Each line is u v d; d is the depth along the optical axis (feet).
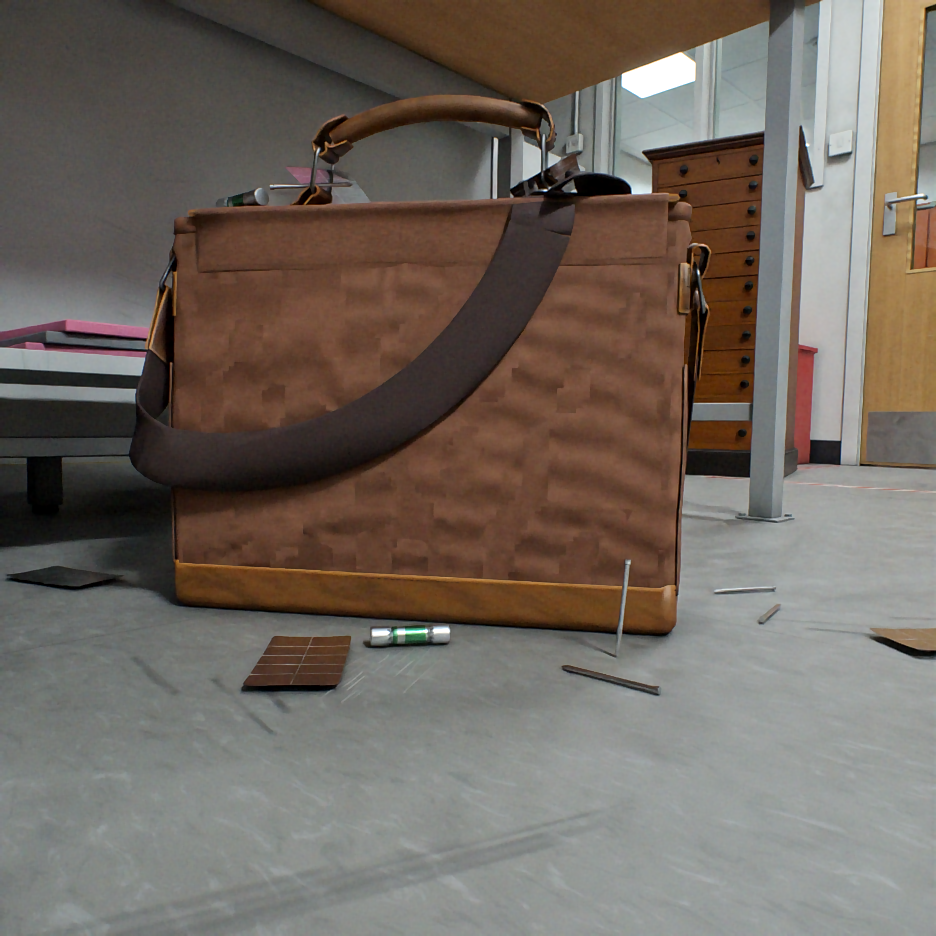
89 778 1.018
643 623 1.735
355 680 1.418
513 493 1.753
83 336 2.430
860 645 1.704
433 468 1.778
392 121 1.855
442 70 4.656
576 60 4.562
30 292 3.347
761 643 1.706
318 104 4.339
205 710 1.261
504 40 4.338
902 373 9.512
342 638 1.637
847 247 9.915
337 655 1.526
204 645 1.620
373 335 1.787
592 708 1.299
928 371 9.308
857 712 1.302
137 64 3.614
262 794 0.983
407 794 0.989
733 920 0.748
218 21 3.702
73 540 2.945
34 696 1.310
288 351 1.826
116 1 3.530
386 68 4.349
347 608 1.855
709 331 7.400
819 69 10.048
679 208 1.674
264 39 3.870
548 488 1.736
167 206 3.756
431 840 0.882
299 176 1.951
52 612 1.868
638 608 1.732
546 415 1.731
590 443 1.719
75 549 2.749
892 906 0.774
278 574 1.871
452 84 4.722
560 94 5.038
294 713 1.254
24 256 3.321
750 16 4.039
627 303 1.698
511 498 1.755
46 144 3.357
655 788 1.017
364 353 1.791
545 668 1.507
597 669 1.506
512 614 1.784
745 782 1.039
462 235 1.753
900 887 0.807
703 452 7.440
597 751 1.129
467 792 0.997
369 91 4.588
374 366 1.787
